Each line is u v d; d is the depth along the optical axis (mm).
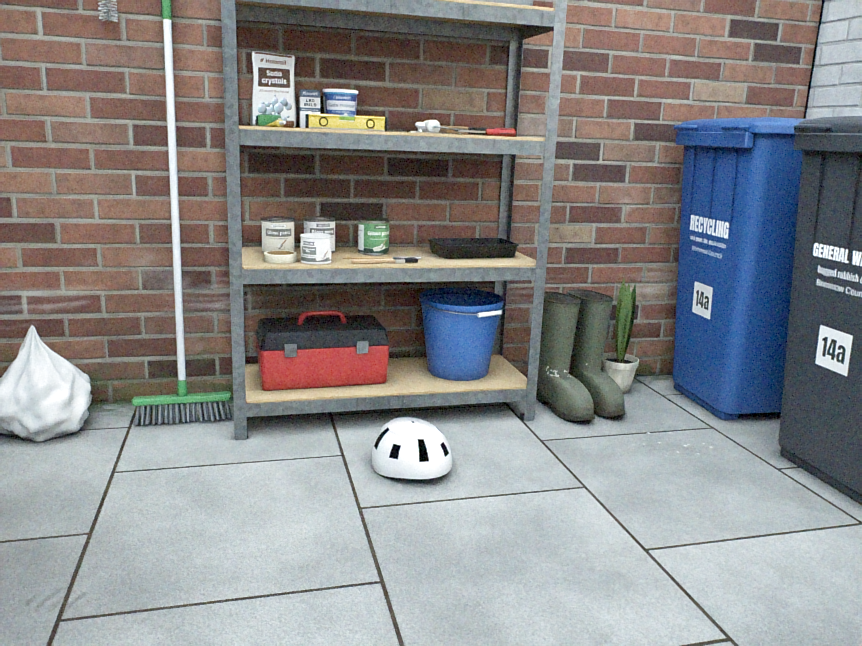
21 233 2169
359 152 2362
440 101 2387
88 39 2090
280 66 2159
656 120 2604
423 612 1392
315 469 1959
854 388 1862
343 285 2460
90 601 1384
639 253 2716
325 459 2021
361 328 2242
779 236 2227
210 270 2335
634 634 1354
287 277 2042
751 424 2402
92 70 2108
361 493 1839
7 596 1389
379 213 2429
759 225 2203
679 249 2604
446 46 2348
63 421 2051
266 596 1423
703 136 2353
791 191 2188
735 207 2260
